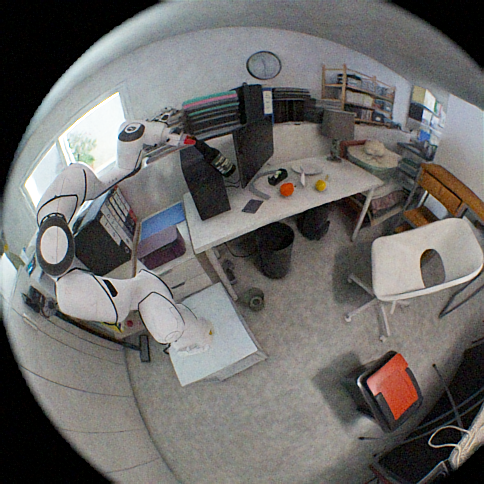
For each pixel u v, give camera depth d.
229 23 0.325
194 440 0.634
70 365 0.334
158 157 0.826
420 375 0.822
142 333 1.144
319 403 0.850
